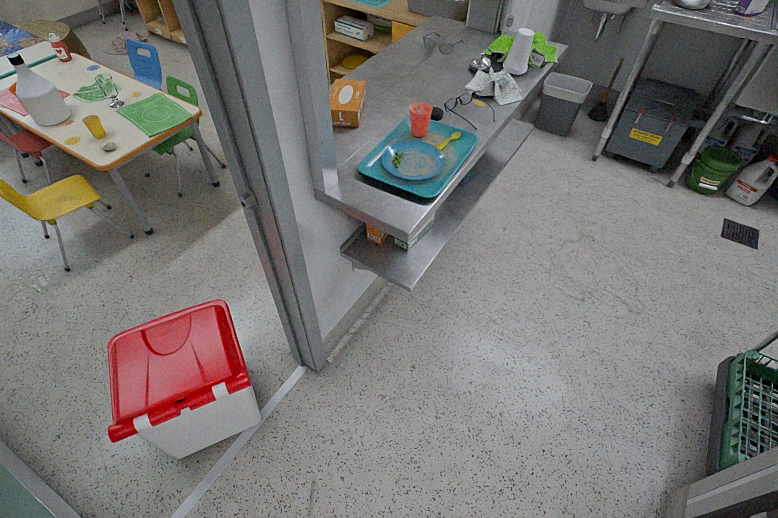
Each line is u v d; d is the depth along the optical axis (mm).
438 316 2026
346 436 1669
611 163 2790
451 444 1653
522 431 1687
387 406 1746
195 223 2408
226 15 752
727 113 2479
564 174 2714
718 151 2531
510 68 1645
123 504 1513
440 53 1780
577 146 2908
